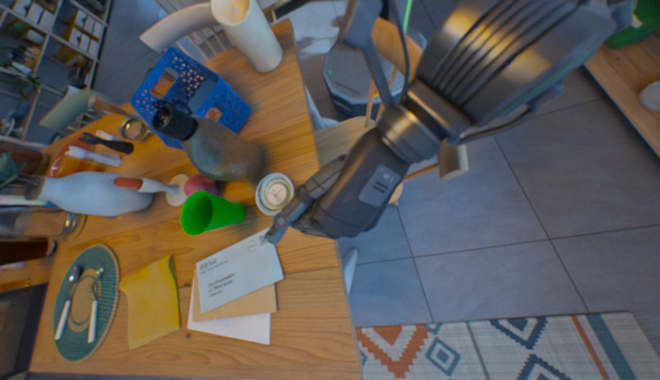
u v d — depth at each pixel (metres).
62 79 2.654
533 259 0.777
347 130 0.702
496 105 0.108
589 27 0.083
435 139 0.136
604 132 0.798
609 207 0.742
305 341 0.311
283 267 0.353
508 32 0.096
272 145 0.429
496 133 0.130
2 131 1.882
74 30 2.567
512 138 0.899
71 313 0.509
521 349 0.725
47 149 0.828
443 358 0.791
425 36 1.170
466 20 0.105
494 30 0.099
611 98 0.753
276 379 0.311
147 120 0.424
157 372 0.387
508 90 0.101
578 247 0.744
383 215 1.004
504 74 0.100
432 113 0.133
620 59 0.761
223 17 0.377
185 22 0.649
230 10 0.389
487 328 0.770
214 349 0.359
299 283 0.336
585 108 0.837
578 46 0.084
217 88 0.369
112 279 0.488
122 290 0.450
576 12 0.087
